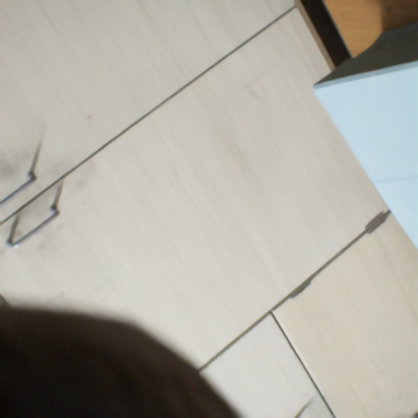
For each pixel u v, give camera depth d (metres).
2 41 1.777
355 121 0.501
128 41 1.876
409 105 0.448
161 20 1.897
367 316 2.208
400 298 2.238
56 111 1.840
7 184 1.824
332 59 2.157
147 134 1.923
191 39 1.929
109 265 1.933
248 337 2.088
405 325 2.257
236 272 2.051
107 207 1.912
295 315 2.128
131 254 1.949
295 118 2.051
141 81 1.900
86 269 1.915
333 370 2.193
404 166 0.487
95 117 1.874
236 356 2.084
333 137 2.097
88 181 1.888
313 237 2.115
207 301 2.034
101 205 1.907
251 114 2.008
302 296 2.128
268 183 2.049
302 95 2.050
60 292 1.900
